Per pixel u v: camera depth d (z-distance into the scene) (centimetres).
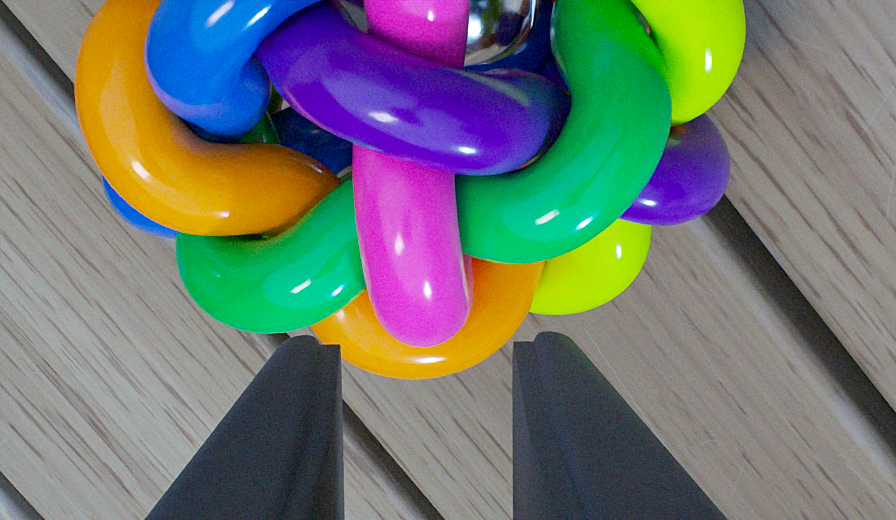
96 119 25.1
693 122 26.8
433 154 23.2
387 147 23.2
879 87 29.6
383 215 24.0
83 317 39.8
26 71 36.8
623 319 34.0
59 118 37.1
